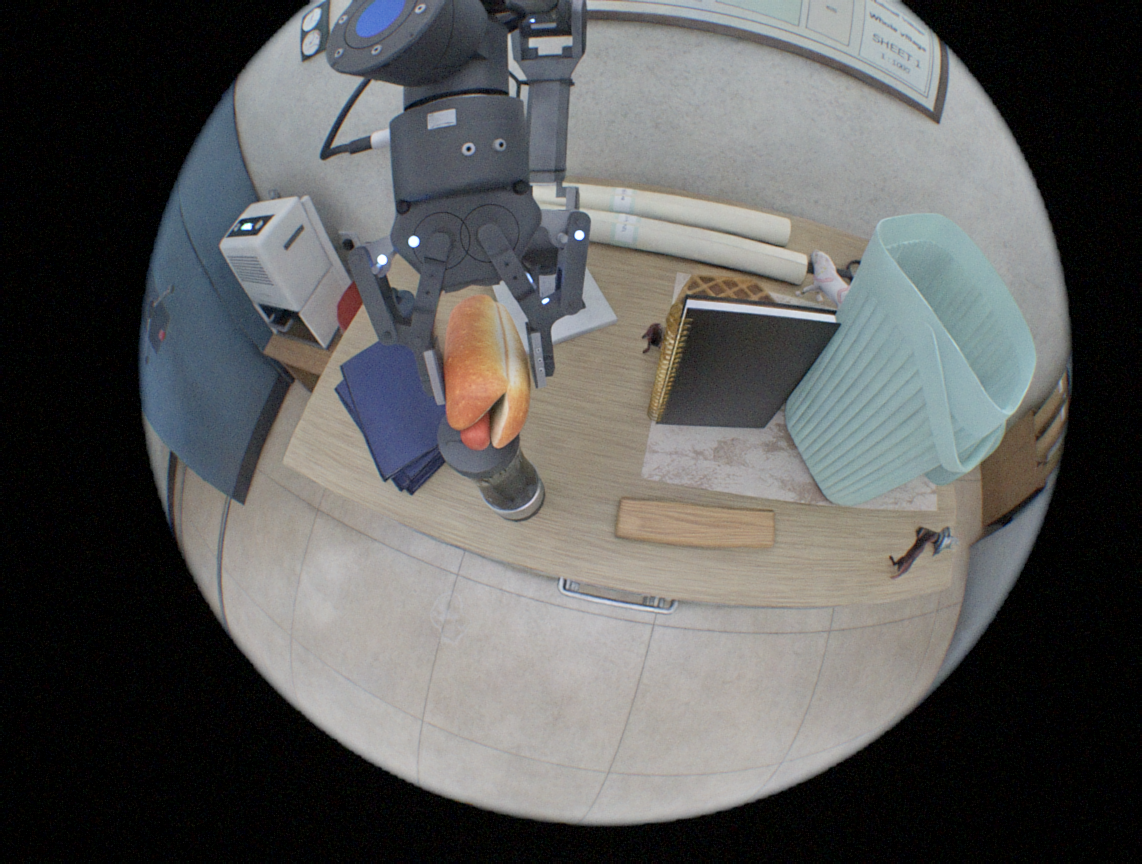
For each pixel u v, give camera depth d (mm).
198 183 573
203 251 744
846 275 647
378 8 82
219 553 899
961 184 524
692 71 571
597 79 623
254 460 1162
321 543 1068
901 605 949
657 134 701
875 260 262
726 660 934
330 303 1079
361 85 154
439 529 420
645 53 560
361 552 1076
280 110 667
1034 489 675
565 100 415
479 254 208
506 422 225
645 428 498
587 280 614
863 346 304
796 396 445
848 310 318
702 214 667
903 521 415
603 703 862
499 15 504
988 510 1034
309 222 893
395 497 437
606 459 475
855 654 876
